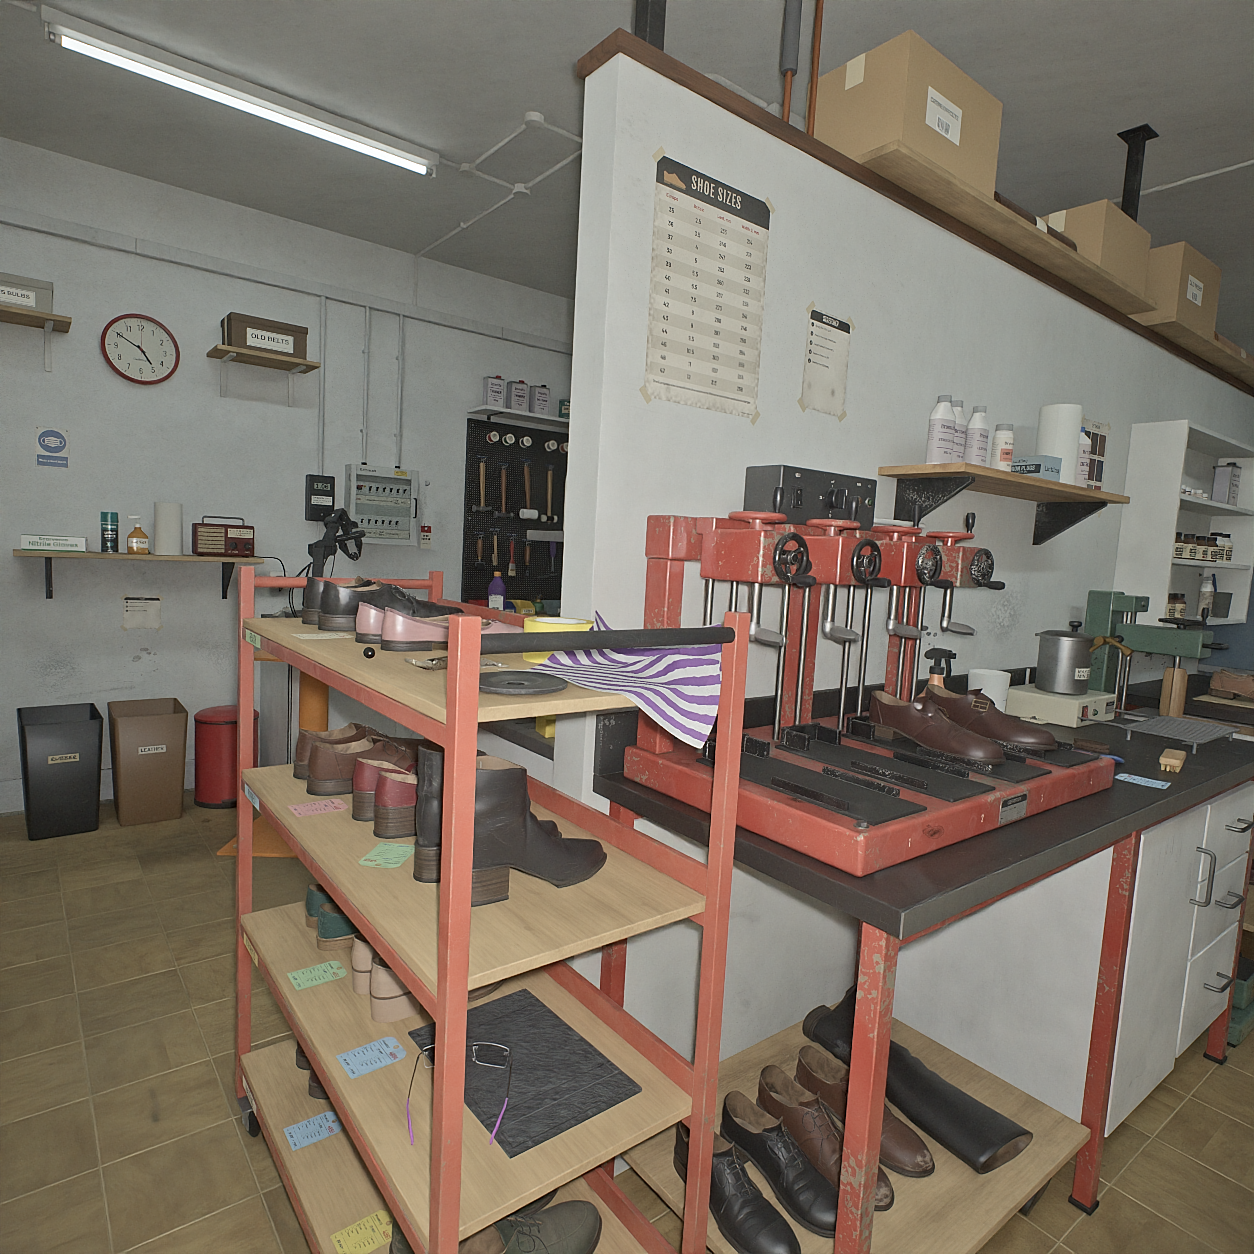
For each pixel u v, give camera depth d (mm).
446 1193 841
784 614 1470
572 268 4222
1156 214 3218
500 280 4462
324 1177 1314
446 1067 823
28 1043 1904
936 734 1452
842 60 2333
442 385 4320
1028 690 2216
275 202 3575
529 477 4657
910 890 1003
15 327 3183
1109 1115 1580
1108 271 2319
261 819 3406
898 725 1521
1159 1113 1874
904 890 1002
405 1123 1042
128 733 3229
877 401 1846
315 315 3878
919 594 1754
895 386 1883
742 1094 1477
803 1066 1581
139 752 3262
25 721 3295
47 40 2302
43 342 3243
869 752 1440
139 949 2347
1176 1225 1554
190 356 3570
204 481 3661
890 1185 1346
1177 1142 1782
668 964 1625
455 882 805
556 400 4775
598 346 1373
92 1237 1400
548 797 1404
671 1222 1497
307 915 1544
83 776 3156
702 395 1506
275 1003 2118
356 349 4017
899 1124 1468
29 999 2077
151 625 3592
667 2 2126
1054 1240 1503
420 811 1081
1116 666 2489
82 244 3286
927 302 1925
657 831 1564
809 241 1644
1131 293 2400
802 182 1612
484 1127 1043
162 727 3300
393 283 4095
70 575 3386
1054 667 2189
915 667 1765
